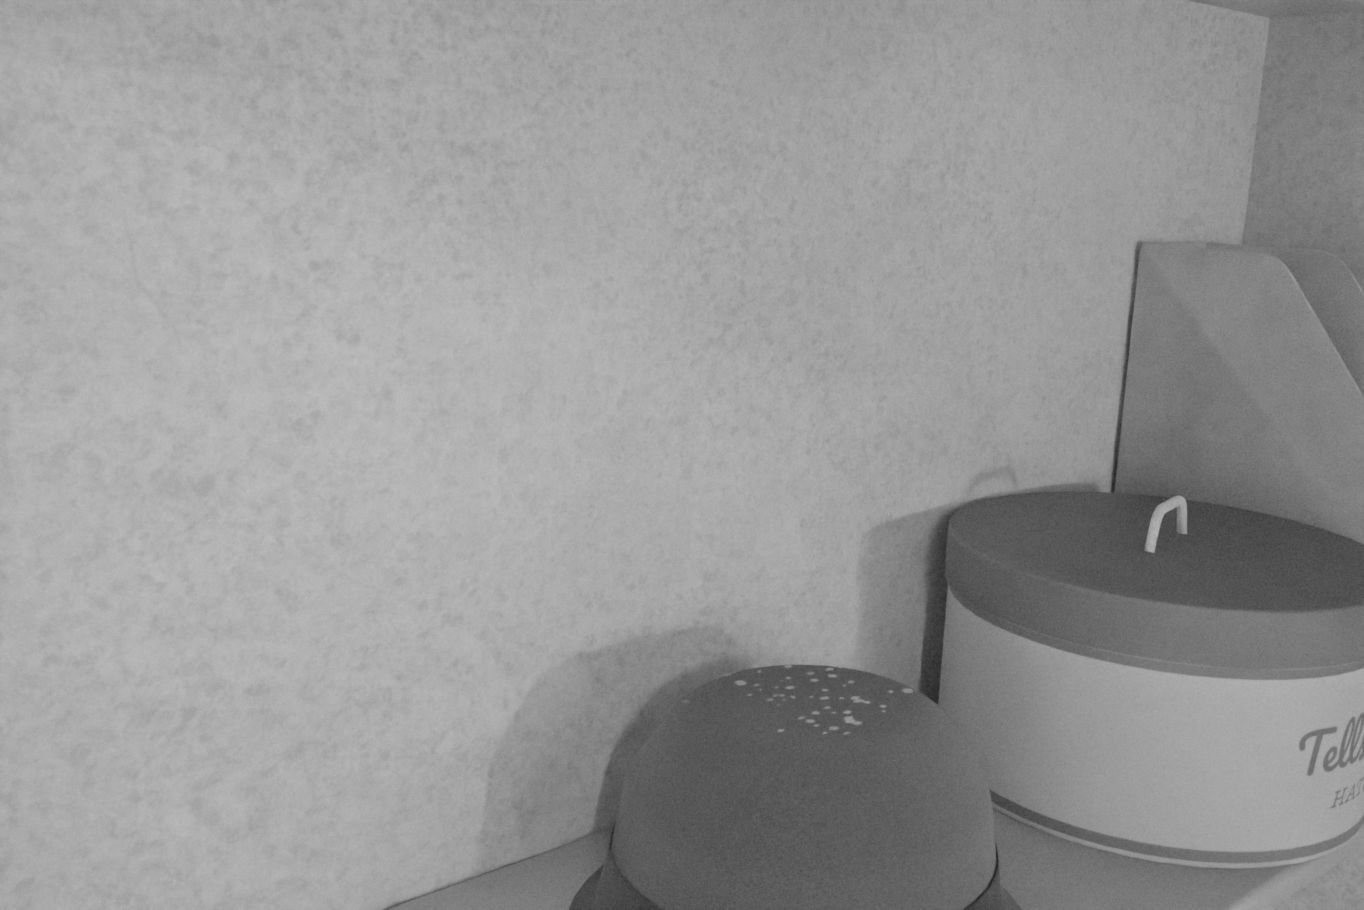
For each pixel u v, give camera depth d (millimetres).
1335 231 1052
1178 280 982
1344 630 719
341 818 643
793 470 806
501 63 628
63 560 538
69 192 515
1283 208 1081
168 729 579
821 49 760
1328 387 910
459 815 688
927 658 926
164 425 555
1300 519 933
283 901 630
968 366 899
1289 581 762
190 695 582
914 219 837
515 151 641
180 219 544
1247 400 953
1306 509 929
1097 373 1002
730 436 767
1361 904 1088
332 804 638
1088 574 759
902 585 894
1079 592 734
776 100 745
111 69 517
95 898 571
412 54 598
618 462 716
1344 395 903
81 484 537
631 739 757
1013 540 823
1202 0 991
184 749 585
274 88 560
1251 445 954
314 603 614
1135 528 864
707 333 741
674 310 723
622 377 708
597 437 704
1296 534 867
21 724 538
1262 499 952
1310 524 928
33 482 525
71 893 563
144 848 581
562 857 721
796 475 808
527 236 654
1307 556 816
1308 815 742
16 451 519
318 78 572
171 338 550
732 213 738
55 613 539
